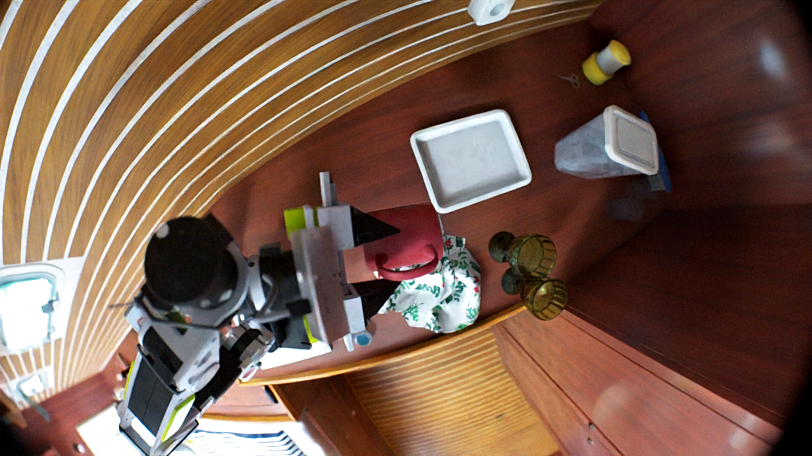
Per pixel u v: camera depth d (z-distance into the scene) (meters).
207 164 0.421
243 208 0.580
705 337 0.140
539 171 0.576
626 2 0.396
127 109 0.180
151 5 0.106
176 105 0.243
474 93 0.585
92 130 0.151
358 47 0.372
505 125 0.568
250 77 0.299
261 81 0.326
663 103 0.462
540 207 0.573
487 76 0.586
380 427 1.324
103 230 0.277
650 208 0.568
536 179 0.576
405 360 1.345
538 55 0.588
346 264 0.573
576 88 0.584
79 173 0.166
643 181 0.572
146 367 0.130
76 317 0.294
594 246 0.568
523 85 0.585
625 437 0.219
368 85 0.516
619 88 0.583
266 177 0.583
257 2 0.191
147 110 0.209
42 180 0.102
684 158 0.447
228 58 0.241
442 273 0.523
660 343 0.205
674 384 0.139
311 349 0.548
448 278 0.535
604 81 0.549
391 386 1.338
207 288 0.116
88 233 0.240
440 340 0.541
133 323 0.119
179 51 0.178
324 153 0.583
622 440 0.225
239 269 0.170
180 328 0.157
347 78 0.448
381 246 0.290
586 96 0.583
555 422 0.602
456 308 0.564
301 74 0.363
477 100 0.584
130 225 0.348
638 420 0.197
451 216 0.575
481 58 0.589
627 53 0.423
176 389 0.130
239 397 0.716
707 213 0.365
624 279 0.420
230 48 0.228
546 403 0.678
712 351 0.113
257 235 0.578
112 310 0.485
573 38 0.591
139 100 0.186
